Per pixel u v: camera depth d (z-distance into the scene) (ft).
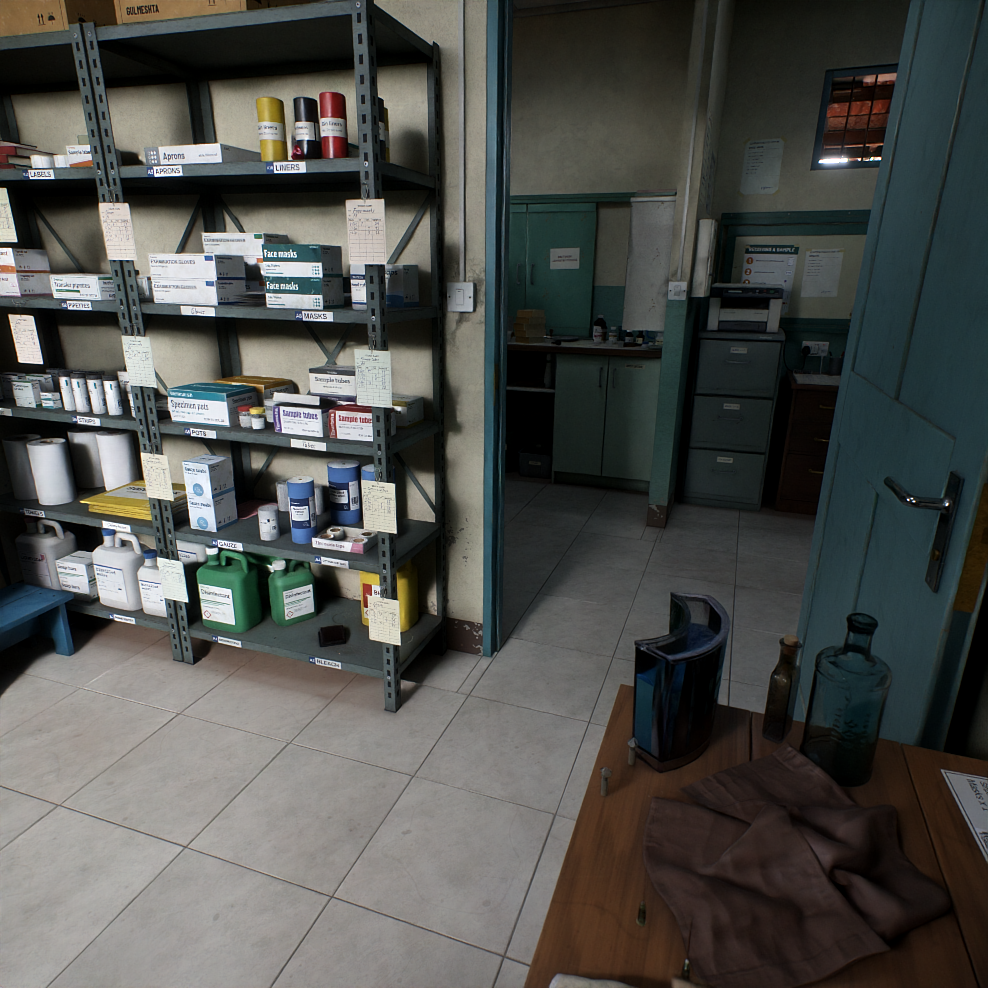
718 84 11.518
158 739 6.632
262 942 4.662
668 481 12.063
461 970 4.488
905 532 3.827
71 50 6.527
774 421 14.631
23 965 4.519
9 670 7.746
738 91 13.123
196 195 7.582
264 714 7.012
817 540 6.140
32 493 8.297
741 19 12.788
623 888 2.079
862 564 4.592
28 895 5.008
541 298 15.403
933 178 3.978
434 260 6.838
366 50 5.188
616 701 2.979
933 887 2.058
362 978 4.433
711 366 12.698
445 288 6.933
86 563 8.220
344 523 7.616
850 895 2.052
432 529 7.518
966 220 3.450
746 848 2.091
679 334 11.276
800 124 12.949
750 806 2.276
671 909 1.944
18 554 8.477
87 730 6.756
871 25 12.199
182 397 6.924
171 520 7.315
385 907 4.917
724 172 13.586
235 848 5.402
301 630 7.730
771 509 13.416
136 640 8.381
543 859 5.329
